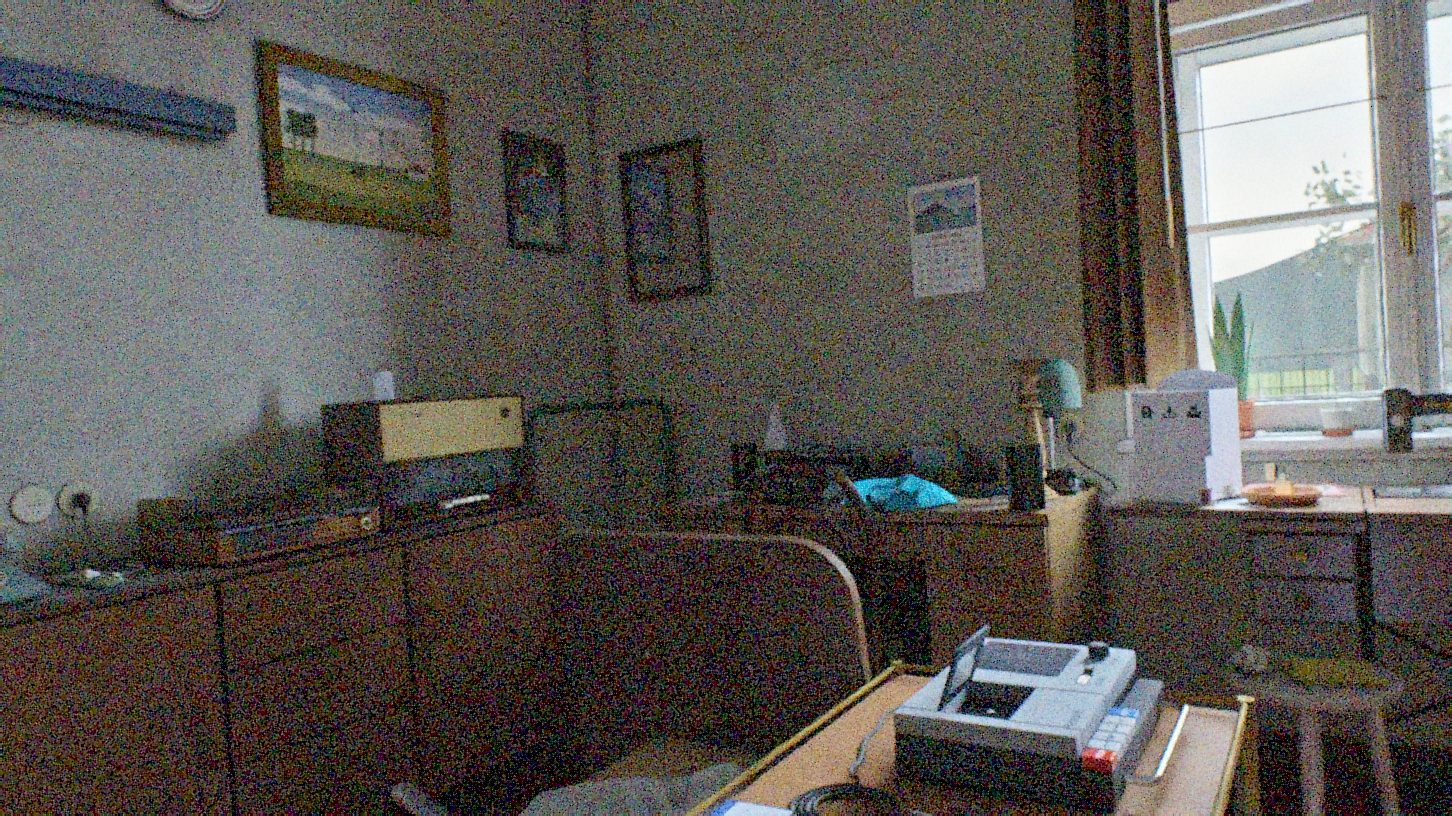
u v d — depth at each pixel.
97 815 1.742
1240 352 2.537
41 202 2.133
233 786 1.966
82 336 2.191
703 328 3.521
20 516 2.065
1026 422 2.499
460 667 2.465
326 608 2.150
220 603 1.955
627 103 3.651
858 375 3.201
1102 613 2.754
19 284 2.091
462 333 3.144
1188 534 2.691
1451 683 2.390
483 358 3.217
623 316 3.716
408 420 2.484
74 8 2.207
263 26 2.599
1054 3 2.805
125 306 2.272
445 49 3.136
